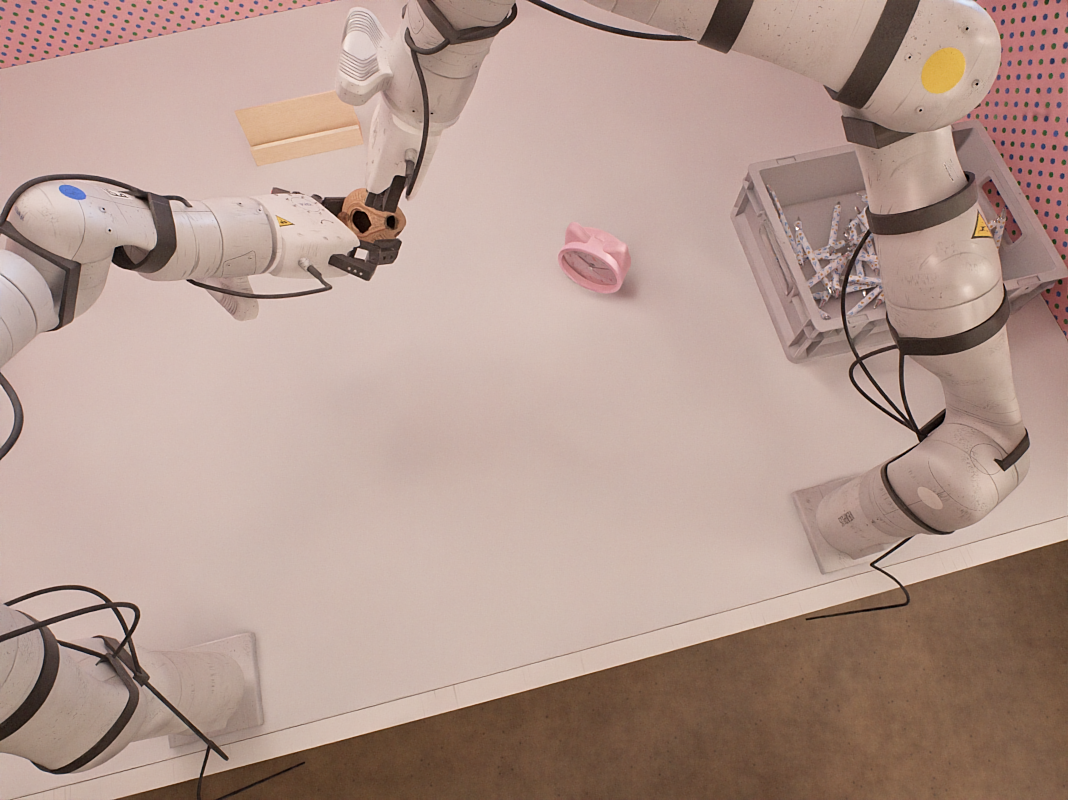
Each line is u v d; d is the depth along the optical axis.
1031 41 1.028
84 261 0.519
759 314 1.115
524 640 0.942
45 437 1.054
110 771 0.889
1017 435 0.668
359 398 1.071
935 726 1.612
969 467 0.666
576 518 1.001
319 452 1.041
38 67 1.327
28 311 0.458
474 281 1.143
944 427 0.713
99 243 0.517
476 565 0.979
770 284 1.108
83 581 0.976
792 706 1.632
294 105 1.177
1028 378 1.070
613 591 0.964
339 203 0.806
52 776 0.887
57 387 1.084
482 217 1.188
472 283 1.142
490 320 1.117
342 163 1.233
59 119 1.279
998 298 0.576
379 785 1.583
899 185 0.565
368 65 0.559
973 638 1.680
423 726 1.627
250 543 0.993
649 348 1.096
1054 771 1.573
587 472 1.025
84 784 0.886
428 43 0.521
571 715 1.632
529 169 1.223
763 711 1.629
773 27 0.456
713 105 1.270
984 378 0.625
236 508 1.012
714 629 0.947
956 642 1.678
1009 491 0.681
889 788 1.567
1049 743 1.595
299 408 1.067
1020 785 1.565
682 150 1.234
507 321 1.116
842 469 1.022
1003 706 1.625
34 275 0.468
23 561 0.987
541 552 0.984
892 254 0.583
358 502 1.013
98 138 1.261
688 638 0.943
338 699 0.918
